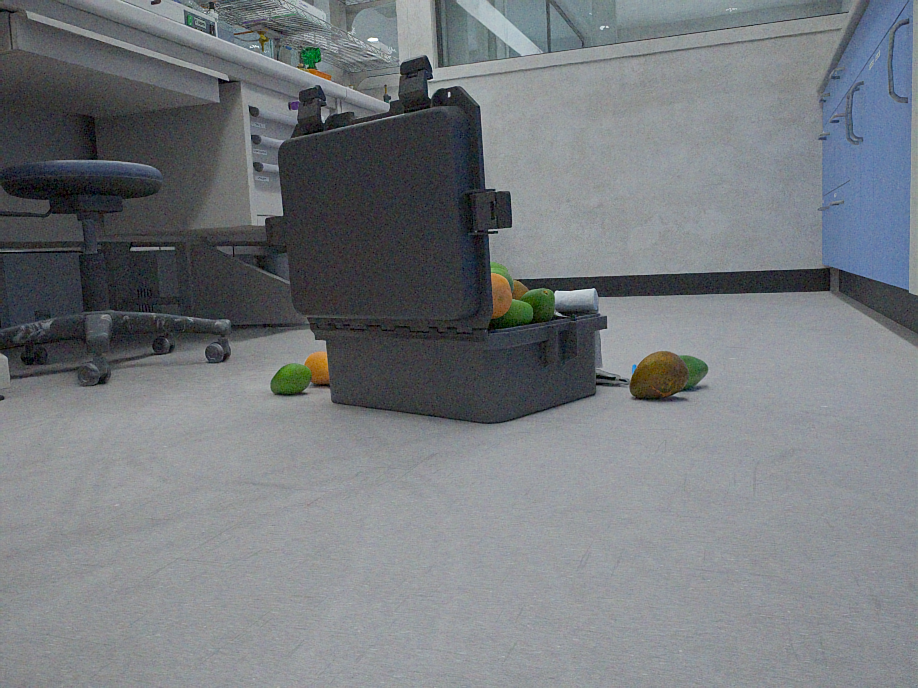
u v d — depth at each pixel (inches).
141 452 41.58
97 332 68.16
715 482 31.64
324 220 47.89
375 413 49.08
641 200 150.15
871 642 18.62
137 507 31.97
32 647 20.37
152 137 92.33
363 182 45.13
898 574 22.28
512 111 156.49
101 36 66.97
